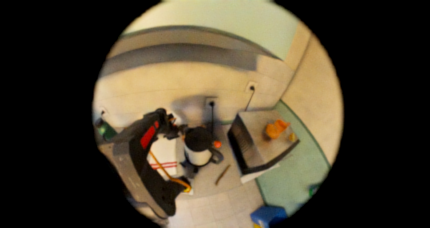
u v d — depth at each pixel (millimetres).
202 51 281
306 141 423
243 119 439
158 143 420
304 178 340
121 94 253
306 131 434
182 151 434
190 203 643
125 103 298
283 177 571
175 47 234
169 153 399
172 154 399
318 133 324
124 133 64
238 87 479
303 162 407
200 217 507
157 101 386
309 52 282
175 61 278
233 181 356
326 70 202
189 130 342
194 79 370
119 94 245
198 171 370
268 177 779
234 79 430
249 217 526
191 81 373
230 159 457
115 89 214
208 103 499
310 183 260
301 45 280
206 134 314
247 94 542
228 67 368
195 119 589
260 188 863
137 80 258
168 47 223
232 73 399
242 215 563
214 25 51
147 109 395
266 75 453
